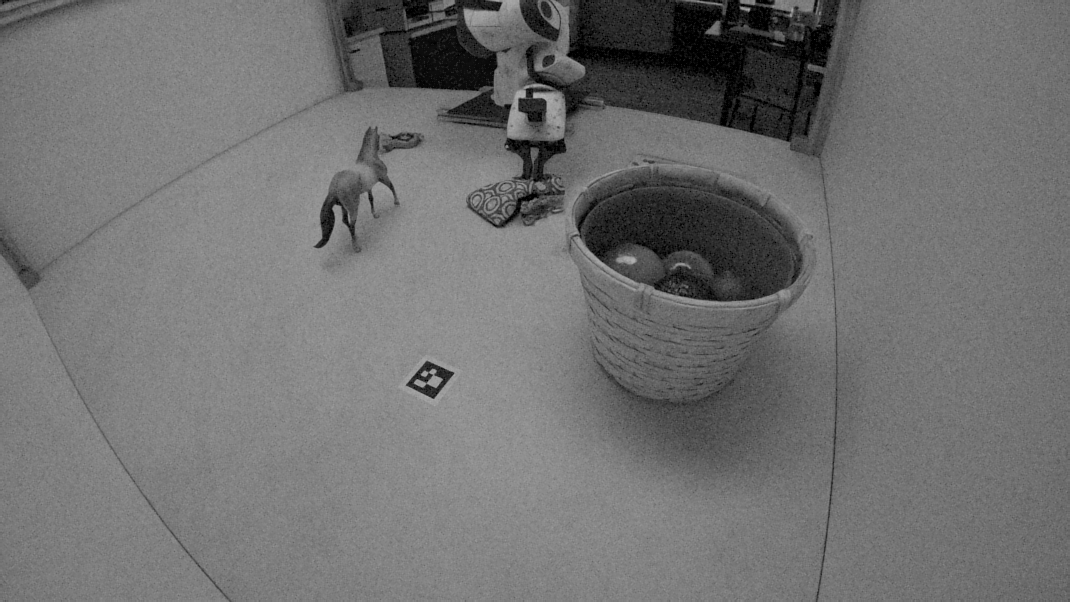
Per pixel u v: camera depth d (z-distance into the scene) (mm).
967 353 216
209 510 369
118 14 731
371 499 391
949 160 287
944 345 248
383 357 527
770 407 451
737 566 330
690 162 904
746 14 3570
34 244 723
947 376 234
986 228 219
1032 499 125
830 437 415
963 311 232
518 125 736
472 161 930
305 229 762
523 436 443
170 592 217
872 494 286
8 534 111
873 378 363
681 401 455
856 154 611
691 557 341
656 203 512
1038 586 103
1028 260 170
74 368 511
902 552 213
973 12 245
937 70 321
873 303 417
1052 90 154
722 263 517
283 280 650
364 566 342
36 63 604
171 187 1006
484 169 897
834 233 668
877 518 263
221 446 427
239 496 384
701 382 432
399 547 356
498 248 684
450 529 370
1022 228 179
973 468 176
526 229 721
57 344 552
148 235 810
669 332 363
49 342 530
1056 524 107
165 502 369
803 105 2286
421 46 2635
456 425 454
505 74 1048
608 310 397
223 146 1164
